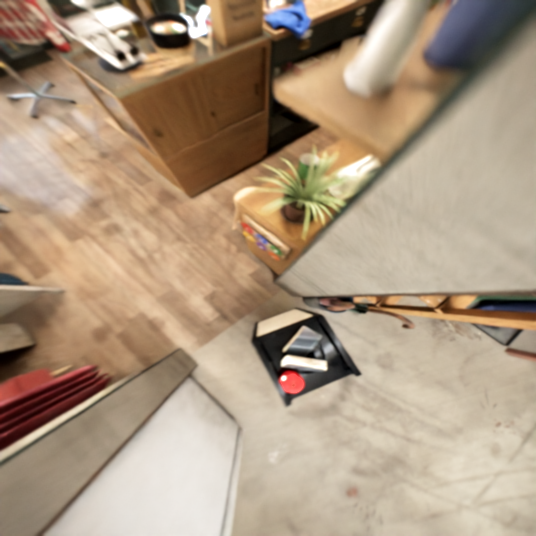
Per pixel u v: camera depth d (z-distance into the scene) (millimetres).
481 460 1291
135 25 936
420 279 266
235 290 1565
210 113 1191
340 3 1120
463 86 107
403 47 224
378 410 1355
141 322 1474
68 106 2072
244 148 1623
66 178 1817
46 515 422
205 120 1210
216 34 961
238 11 883
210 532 665
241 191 1315
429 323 1535
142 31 973
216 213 1758
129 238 1665
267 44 1047
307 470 1248
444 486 1246
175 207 1763
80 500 521
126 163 1885
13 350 1395
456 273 215
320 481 1234
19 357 1383
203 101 1105
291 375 808
